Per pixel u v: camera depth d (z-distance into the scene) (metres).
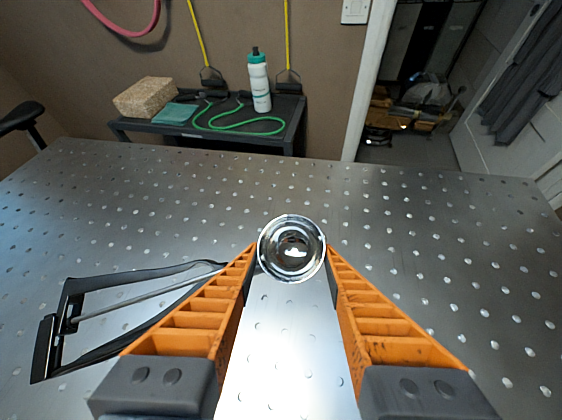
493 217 0.504
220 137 0.817
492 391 0.325
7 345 0.402
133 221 0.560
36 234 0.553
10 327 0.421
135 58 1.019
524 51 1.243
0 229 0.570
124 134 0.960
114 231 0.544
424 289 0.418
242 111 0.905
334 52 0.814
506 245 0.462
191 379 0.062
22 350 0.396
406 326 0.082
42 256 0.513
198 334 0.076
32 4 0.935
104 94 1.233
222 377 0.076
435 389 0.059
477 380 0.334
